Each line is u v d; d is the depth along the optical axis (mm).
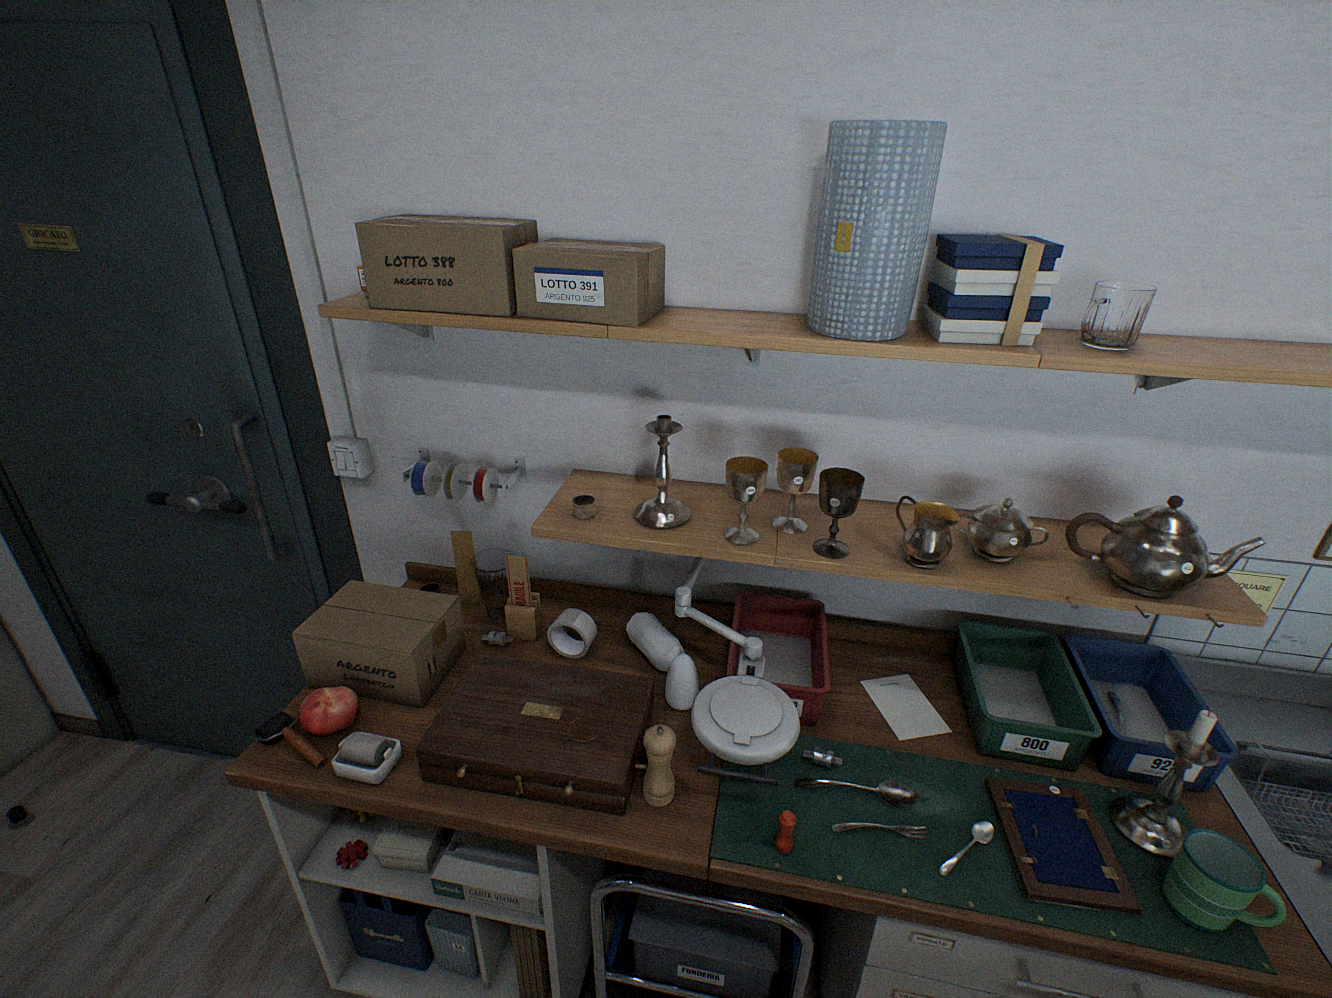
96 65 1272
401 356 1429
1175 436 1202
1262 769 1226
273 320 1442
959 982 1069
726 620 1545
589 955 1613
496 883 1290
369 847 1405
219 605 1896
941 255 1070
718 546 1196
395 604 1361
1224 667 1359
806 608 1468
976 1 984
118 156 1345
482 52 1137
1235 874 967
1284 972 920
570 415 1415
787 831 1025
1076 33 979
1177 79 981
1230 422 1175
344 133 1242
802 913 1658
